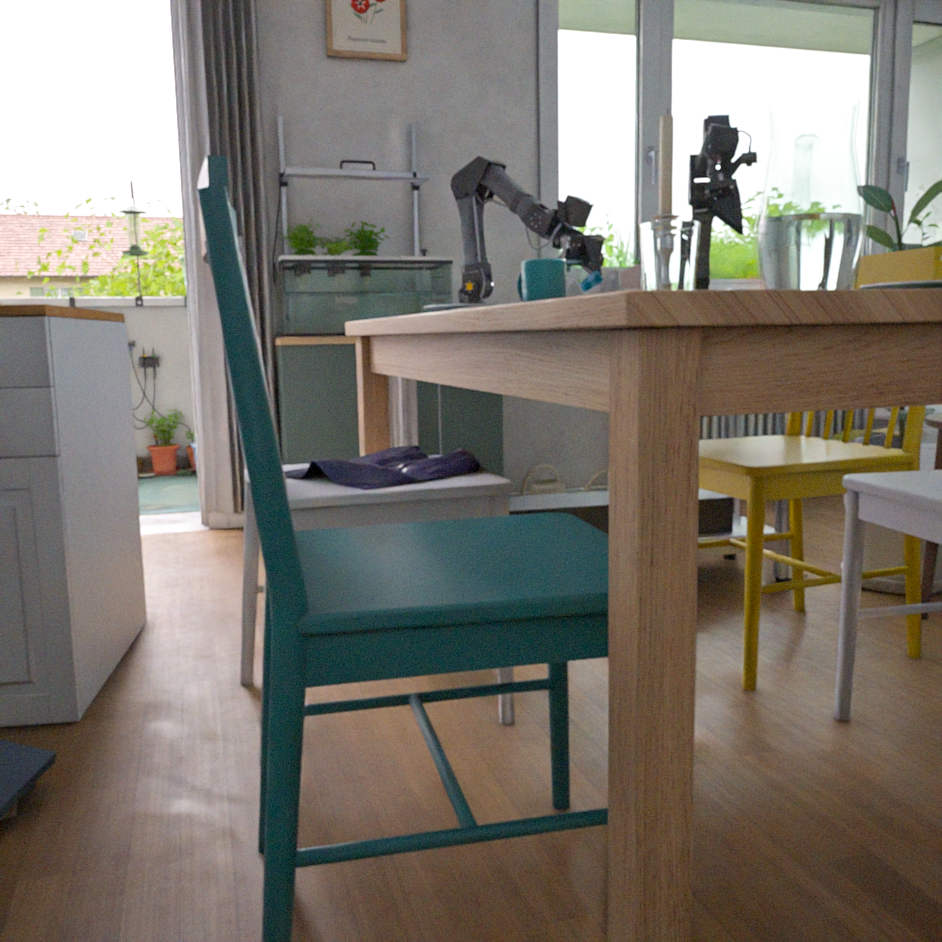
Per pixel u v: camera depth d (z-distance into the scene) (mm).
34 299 4705
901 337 866
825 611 2330
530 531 1218
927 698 1773
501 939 1091
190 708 1793
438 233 3592
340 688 1880
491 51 3559
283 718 875
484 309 1093
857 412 4137
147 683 1928
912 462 1906
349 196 3473
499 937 1094
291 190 3409
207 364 3296
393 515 1580
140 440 4979
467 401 3348
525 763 1537
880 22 4096
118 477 2108
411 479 1629
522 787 1455
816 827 1322
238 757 1579
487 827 951
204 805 1418
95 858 1278
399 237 3549
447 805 1404
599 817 974
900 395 875
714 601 2434
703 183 2376
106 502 1994
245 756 1582
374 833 1329
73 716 1732
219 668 2008
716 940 1082
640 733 816
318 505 1526
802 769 1497
